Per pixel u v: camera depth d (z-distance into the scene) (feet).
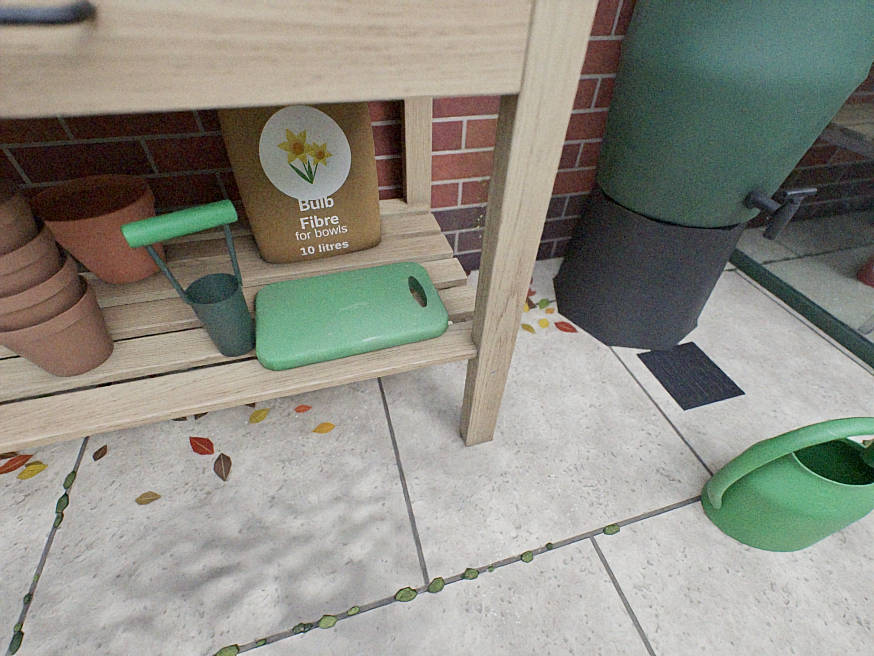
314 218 2.407
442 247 2.768
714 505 2.343
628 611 2.102
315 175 2.249
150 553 2.219
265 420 2.837
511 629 2.031
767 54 1.980
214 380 1.901
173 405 1.796
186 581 2.131
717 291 4.069
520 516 2.427
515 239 1.618
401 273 2.391
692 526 2.419
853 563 2.303
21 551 2.205
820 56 1.954
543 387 3.128
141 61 0.918
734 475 2.075
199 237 2.793
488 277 1.762
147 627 1.987
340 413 2.899
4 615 2.002
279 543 2.277
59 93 0.916
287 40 0.967
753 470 2.152
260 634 1.982
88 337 1.819
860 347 3.438
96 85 0.925
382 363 2.011
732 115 2.186
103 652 1.914
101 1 0.838
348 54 1.020
